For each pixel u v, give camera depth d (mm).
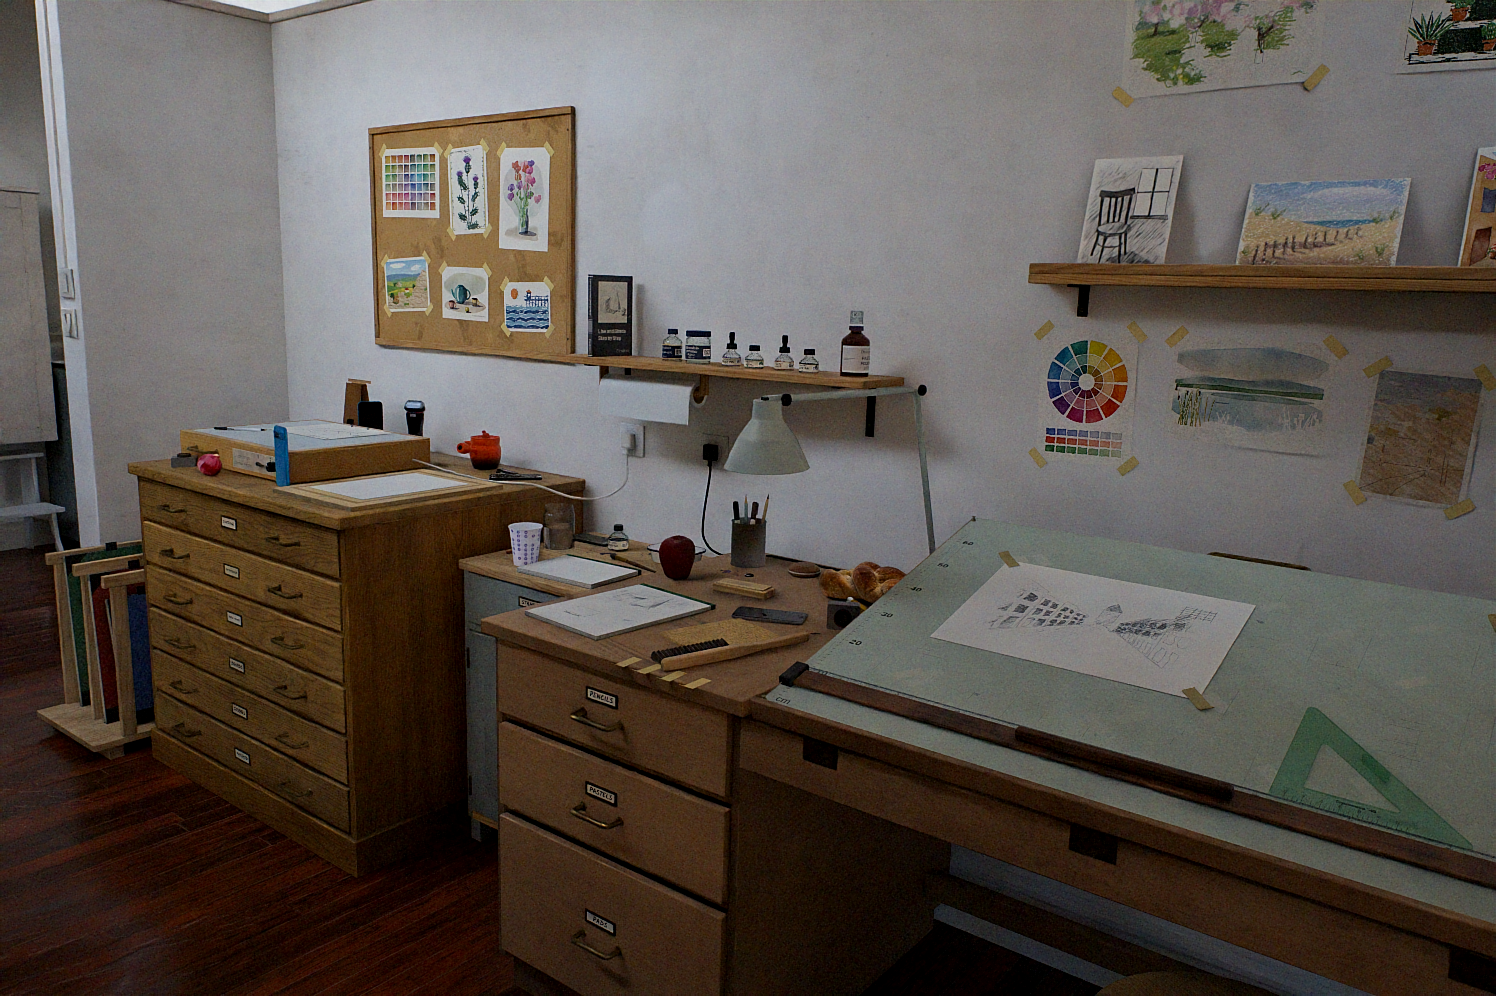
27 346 5164
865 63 2320
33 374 5200
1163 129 1972
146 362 3485
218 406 3686
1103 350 2087
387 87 3315
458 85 3117
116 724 3245
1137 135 2001
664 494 2831
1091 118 2047
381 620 2521
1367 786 1324
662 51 2650
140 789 2960
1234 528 1984
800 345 2513
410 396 3440
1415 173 1748
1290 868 1200
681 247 2692
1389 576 1843
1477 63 1680
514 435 3161
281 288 3805
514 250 3045
